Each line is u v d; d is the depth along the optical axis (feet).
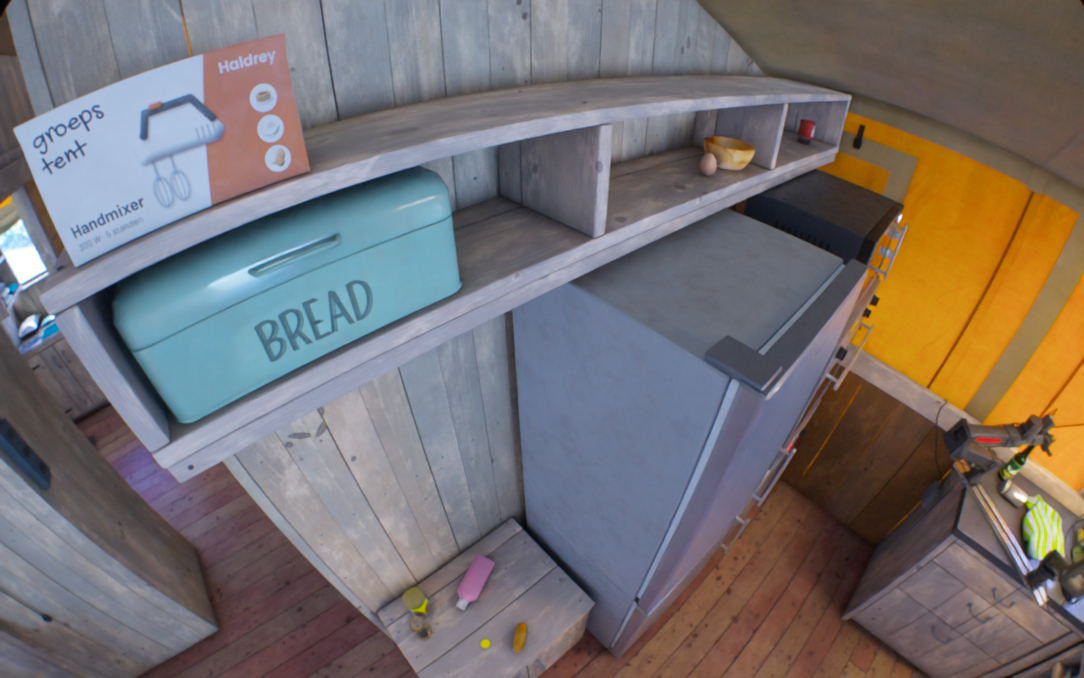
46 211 4.641
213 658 4.994
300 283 1.437
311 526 3.147
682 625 5.848
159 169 0.944
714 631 5.734
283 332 1.475
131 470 7.482
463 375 3.539
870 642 5.223
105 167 0.828
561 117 1.800
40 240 4.408
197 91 0.913
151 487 7.241
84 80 1.044
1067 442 3.536
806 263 2.903
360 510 3.459
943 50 2.178
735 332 2.279
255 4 1.378
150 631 4.388
